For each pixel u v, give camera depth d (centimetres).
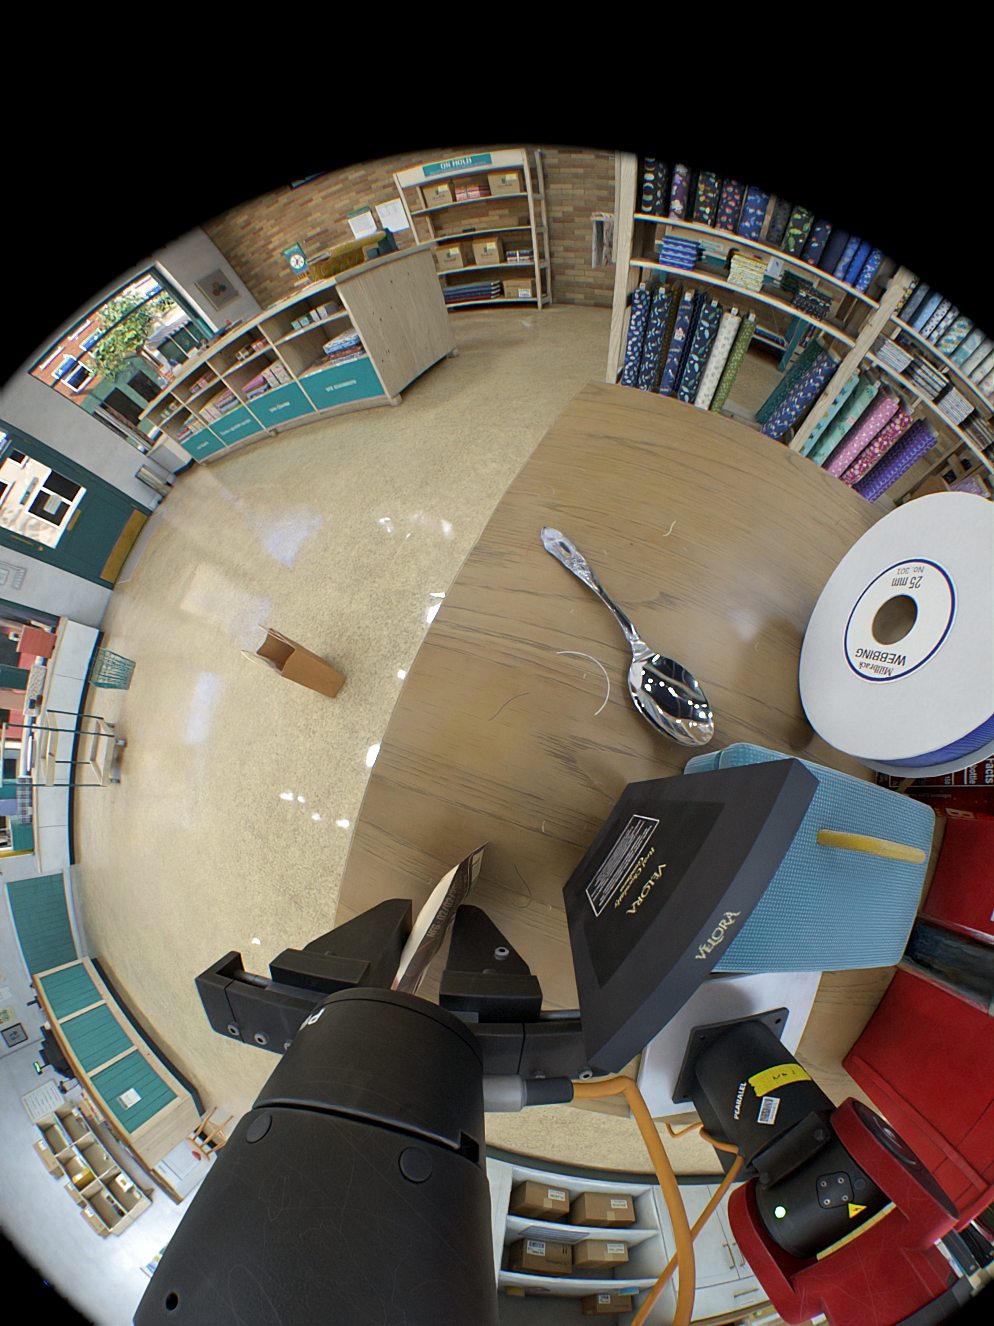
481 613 18.2
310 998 7.5
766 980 16.3
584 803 18.1
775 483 14.4
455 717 18.7
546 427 86.3
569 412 16.1
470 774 18.7
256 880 110.9
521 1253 60.4
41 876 121.6
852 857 10.6
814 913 11.0
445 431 91.2
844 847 9.4
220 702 109.9
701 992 16.8
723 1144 10.3
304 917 108.5
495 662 18.2
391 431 93.9
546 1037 7.7
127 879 131.8
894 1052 11.5
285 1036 6.8
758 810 5.1
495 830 18.7
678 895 6.4
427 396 90.3
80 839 149.7
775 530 15.1
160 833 121.0
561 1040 7.8
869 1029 15.3
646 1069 17.5
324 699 102.7
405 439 93.5
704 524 15.9
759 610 16.0
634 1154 99.4
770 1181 6.2
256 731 107.3
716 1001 16.7
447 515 94.0
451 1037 6.4
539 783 18.3
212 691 110.5
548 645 17.8
